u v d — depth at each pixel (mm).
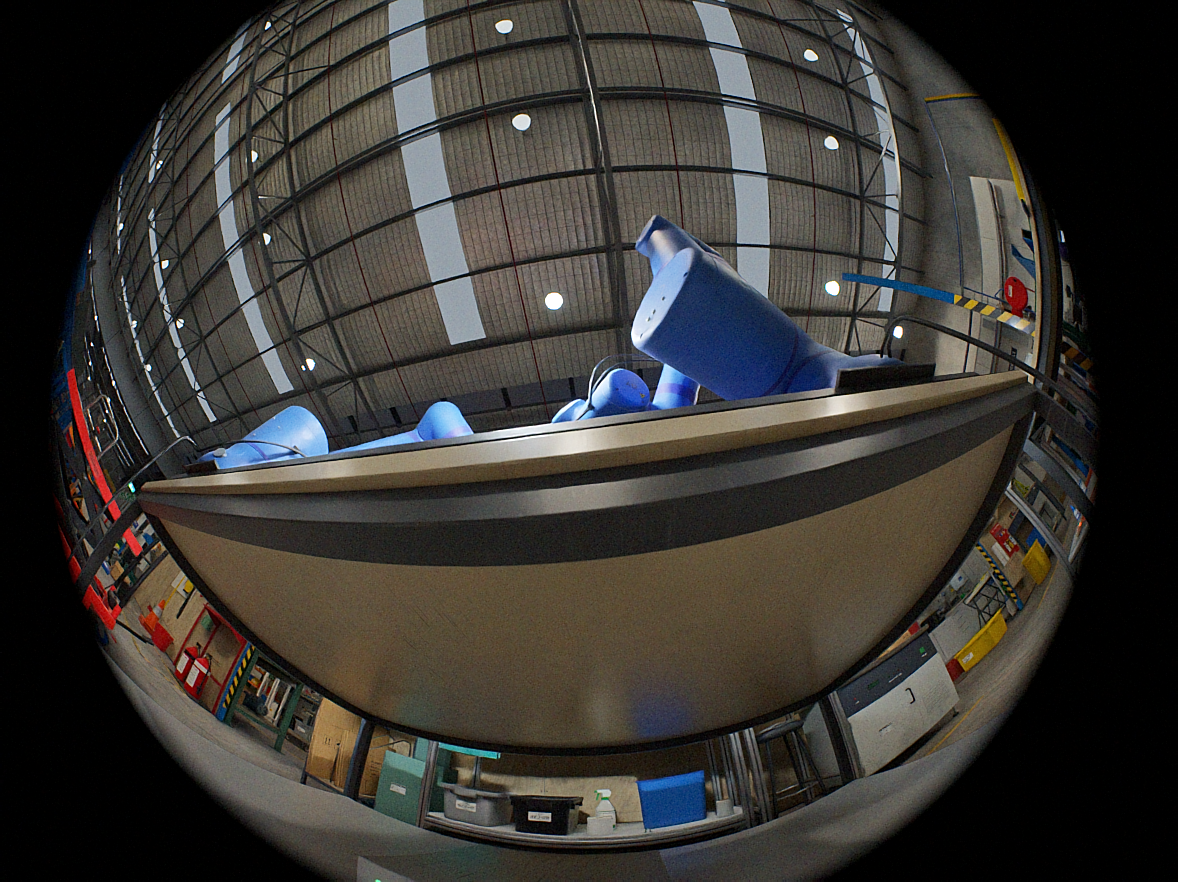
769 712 687
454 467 176
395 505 164
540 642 271
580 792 1009
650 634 266
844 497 145
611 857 137
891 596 314
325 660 414
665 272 392
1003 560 782
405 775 798
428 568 219
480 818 579
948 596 2202
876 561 246
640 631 262
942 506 218
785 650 335
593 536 150
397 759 886
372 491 180
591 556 157
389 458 198
